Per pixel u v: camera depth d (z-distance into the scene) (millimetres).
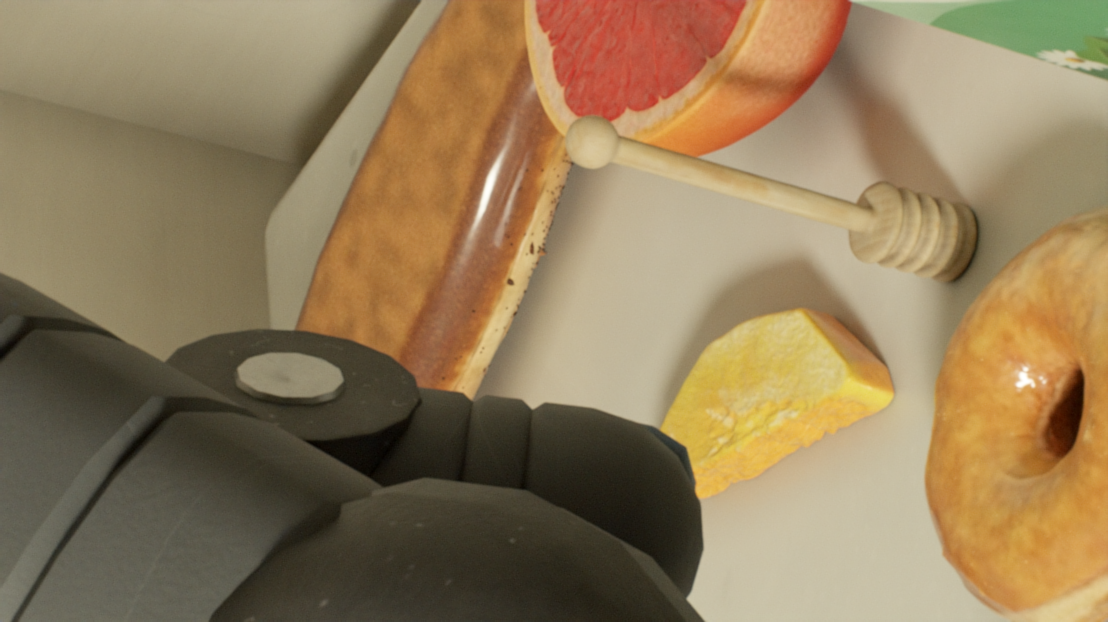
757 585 703
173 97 1181
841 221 639
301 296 1036
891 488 659
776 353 690
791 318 687
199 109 1189
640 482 200
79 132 1173
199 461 131
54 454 132
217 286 1161
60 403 134
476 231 821
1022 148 640
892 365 669
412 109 838
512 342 863
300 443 139
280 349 209
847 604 665
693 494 206
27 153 1151
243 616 125
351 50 1168
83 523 130
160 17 1138
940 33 682
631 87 707
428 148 831
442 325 832
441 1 974
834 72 723
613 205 821
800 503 693
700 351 755
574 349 824
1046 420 583
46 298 147
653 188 800
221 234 1180
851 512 672
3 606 130
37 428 133
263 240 1190
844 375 660
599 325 813
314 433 196
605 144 604
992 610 586
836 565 673
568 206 848
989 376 586
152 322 1132
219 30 1149
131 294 1135
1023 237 632
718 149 715
